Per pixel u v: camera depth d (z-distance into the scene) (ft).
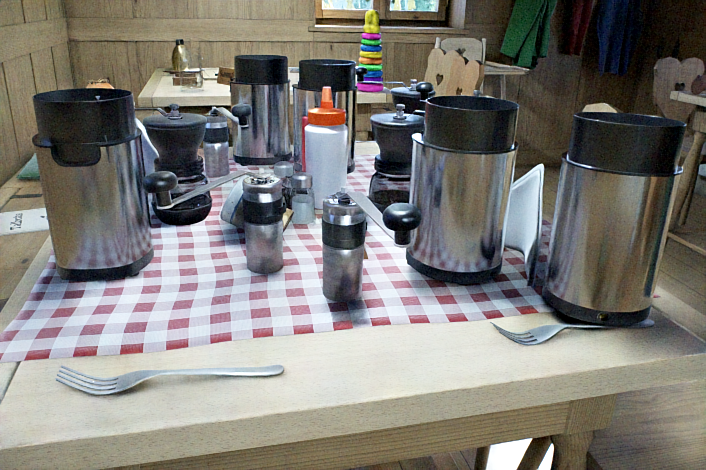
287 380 1.785
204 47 11.281
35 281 2.353
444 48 11.984
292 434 1.682
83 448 1.536
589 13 12.583
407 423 1.771
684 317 2.206
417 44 12.248
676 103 10.109
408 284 2.411
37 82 8.503
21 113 7.739
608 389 1.927
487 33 12.495
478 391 1.791
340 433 1.723
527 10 12.010
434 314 2.180
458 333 2.065
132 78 11.161
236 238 2.829
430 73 10.439
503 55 12.787
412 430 2.155
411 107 3.936
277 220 2.408
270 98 3.876
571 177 2.036
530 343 2.001
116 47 10.911
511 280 2.468
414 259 2.498
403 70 12.383
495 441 2.280
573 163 2.013
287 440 1.686
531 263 2.456
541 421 2.300
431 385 1.779
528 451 3.763
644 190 1.904
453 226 2.309
